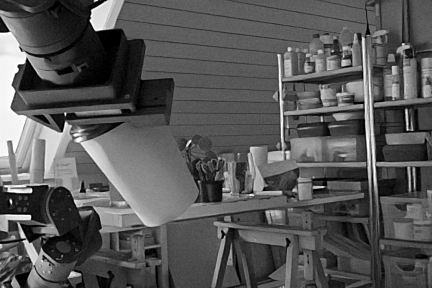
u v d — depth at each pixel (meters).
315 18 4.411
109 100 0.490
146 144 0.562
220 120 4.678
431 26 3.359
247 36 4.167
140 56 0.512
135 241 2.279
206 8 3.791
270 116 4.993
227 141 4.925
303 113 3.496
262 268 4.904
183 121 4.453
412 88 2.981
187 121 4.477
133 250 2.285
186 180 0.597
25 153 4.245
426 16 3.380
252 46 4.267
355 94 3.391
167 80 0.525
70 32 0.448
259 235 3.118
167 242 4.393
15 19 0.425
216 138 4.817
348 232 5.860
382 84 3.366
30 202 0.888
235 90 4.515
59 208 0.921
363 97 3.373
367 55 3.153
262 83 4.626
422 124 3.419
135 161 0.562
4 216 1.010
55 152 3.994
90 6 0.486
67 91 0.484
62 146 3.966
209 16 3.852
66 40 0.449
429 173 3.395
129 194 0.585
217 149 4.930
